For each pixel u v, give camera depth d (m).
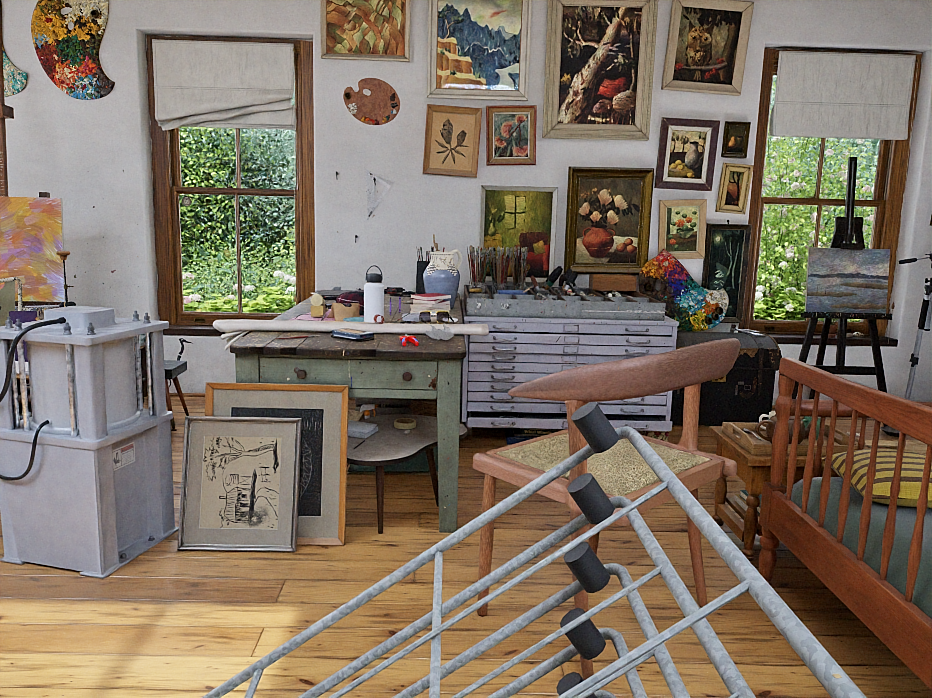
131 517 2.793
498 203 4.827
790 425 2.776
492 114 4.736
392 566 2.704
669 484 0.269
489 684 2.039
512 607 2.443
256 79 4.761
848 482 2.143
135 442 2.785
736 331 5.037
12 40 4.638
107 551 2.586
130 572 2.610
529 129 4.758
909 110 4.921
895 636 1.866
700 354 1.974
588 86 4.712
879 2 4.677
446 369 2.882
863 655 2.223
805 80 4.812
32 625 2.267
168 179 4.923
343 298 3.686
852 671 2.142
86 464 2.503
